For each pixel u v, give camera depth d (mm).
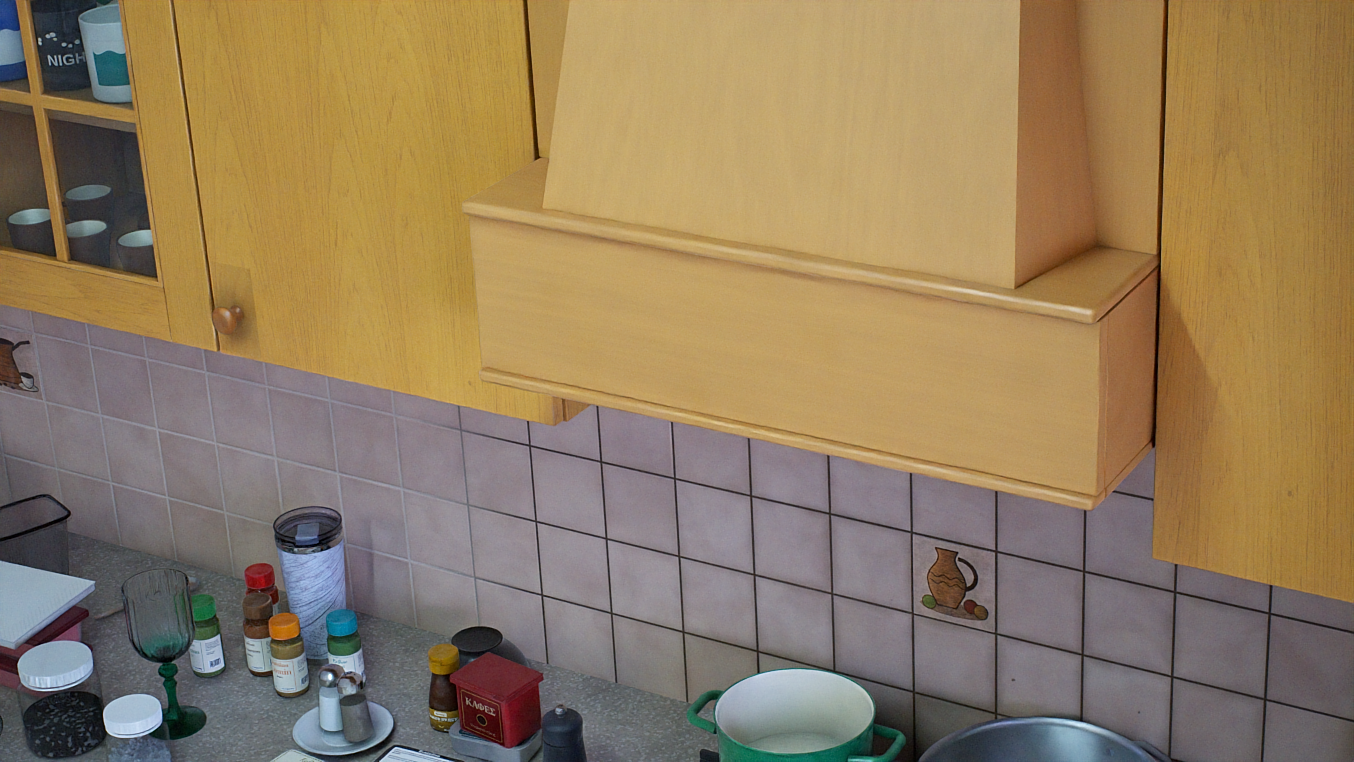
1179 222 2202
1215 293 2210
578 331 2443
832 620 3020
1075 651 2853
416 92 2597
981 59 2148
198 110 2768
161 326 2930
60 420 3623
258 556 3512
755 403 2364
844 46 2213
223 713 3226
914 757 3034
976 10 2142
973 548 2871
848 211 2244
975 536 2865
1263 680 2738
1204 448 2274
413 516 3323
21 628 3226
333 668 3126
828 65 2225
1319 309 2164
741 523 3037
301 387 3341
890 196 2219
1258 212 2160
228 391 3418
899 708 3017
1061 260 2219
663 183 2338
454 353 2706
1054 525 2804
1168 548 2333
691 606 3129
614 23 2330
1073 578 2817
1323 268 2148
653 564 3135
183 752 3148
